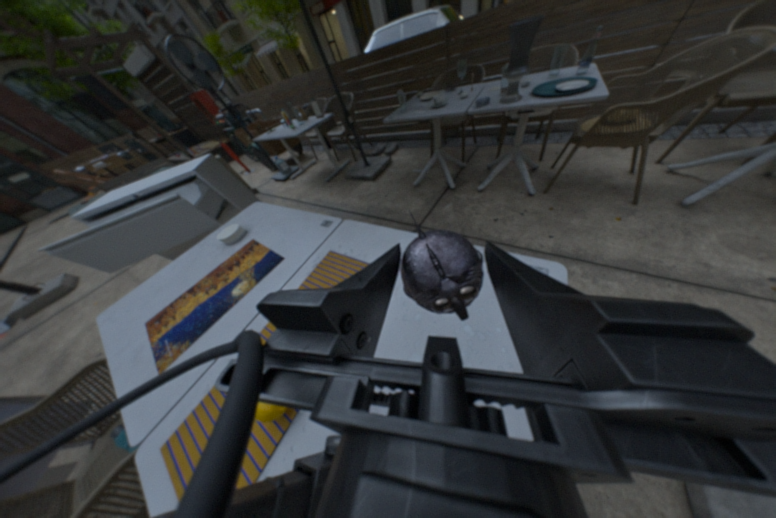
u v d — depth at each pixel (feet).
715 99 3.931
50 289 7.337
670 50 4.856
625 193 4.534
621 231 3.918
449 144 8.591
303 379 0.210
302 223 2.509
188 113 16.722
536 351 0.229
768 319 2.583
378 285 0.311
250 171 13.059
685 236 3.557
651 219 3.941
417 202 6.236
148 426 1.258
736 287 2.888
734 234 3.385
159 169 12.947
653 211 4.051
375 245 1.906
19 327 6.790
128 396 0.295
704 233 3.514
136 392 0.297
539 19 2.806
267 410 1.010
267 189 10.154
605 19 4.914
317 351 0.197
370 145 10.982
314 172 10.214
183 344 1.638
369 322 0.290
